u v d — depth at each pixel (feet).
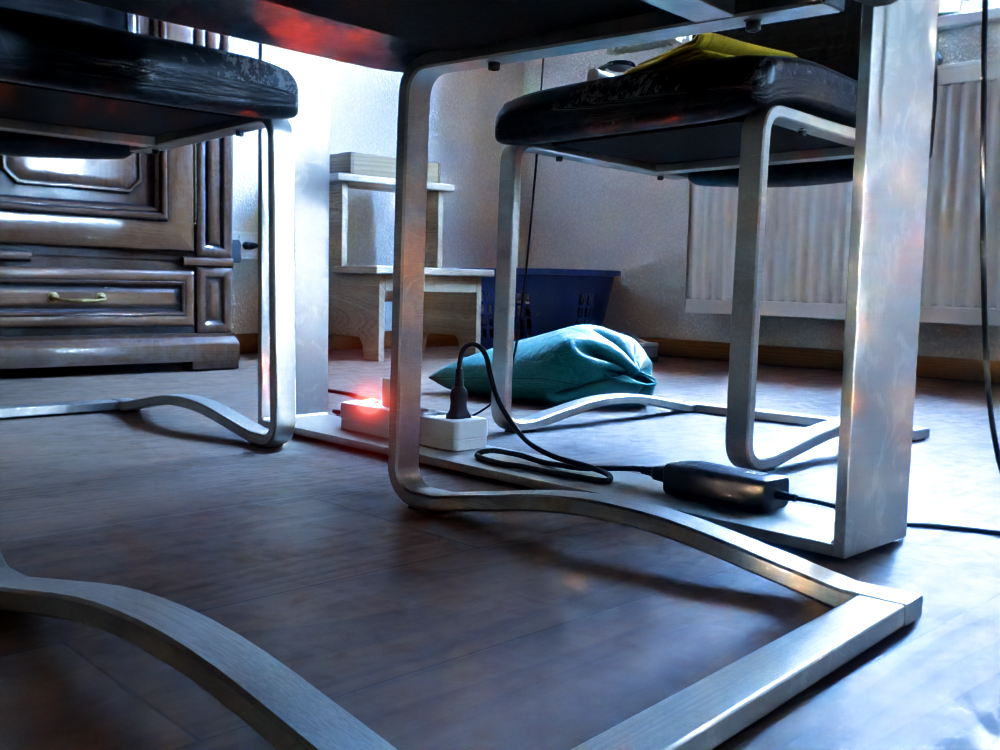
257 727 1.353
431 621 2.011
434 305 9.699
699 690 1.557
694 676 1.757
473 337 9.265
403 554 2.502
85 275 6.687
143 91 3.448
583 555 2.531
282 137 3.889
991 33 7.742
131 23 4.792
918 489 3.489
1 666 1.730
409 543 2.609
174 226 7.094
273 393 3.940
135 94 3.439
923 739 1.529
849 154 4.364
